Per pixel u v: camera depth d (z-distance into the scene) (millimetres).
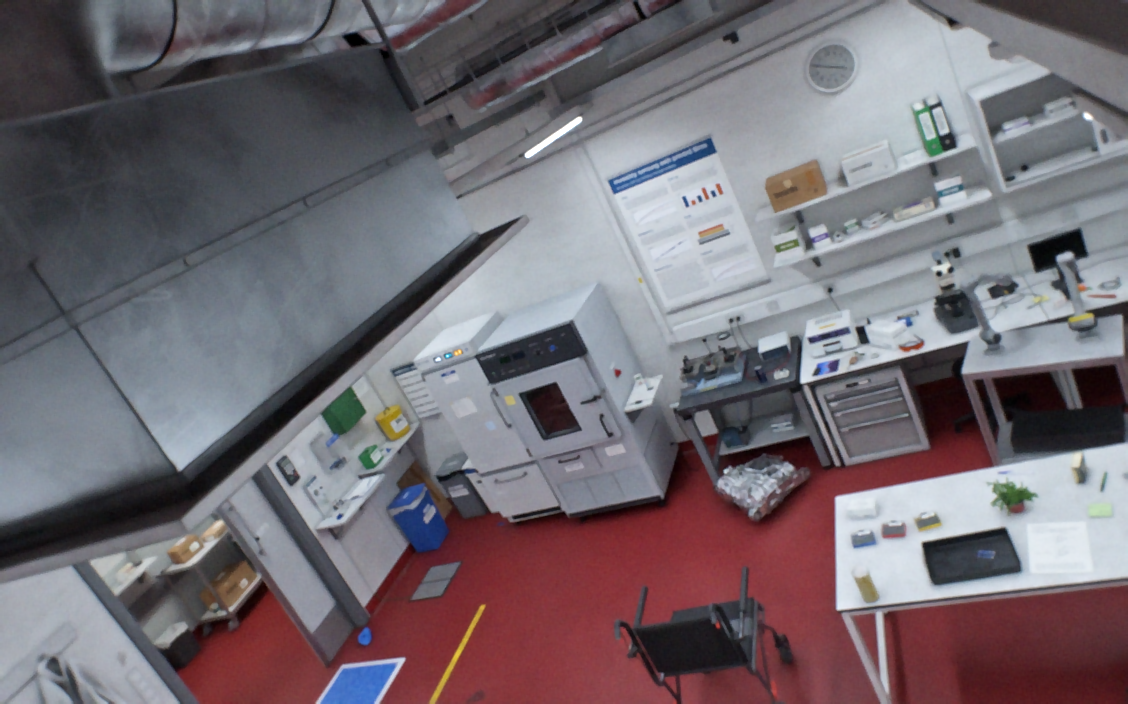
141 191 607
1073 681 3330
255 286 679
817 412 5302
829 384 5231
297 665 6407
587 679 4700
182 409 581
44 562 571
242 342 649
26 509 650
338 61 886
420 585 6656
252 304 670
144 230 599
